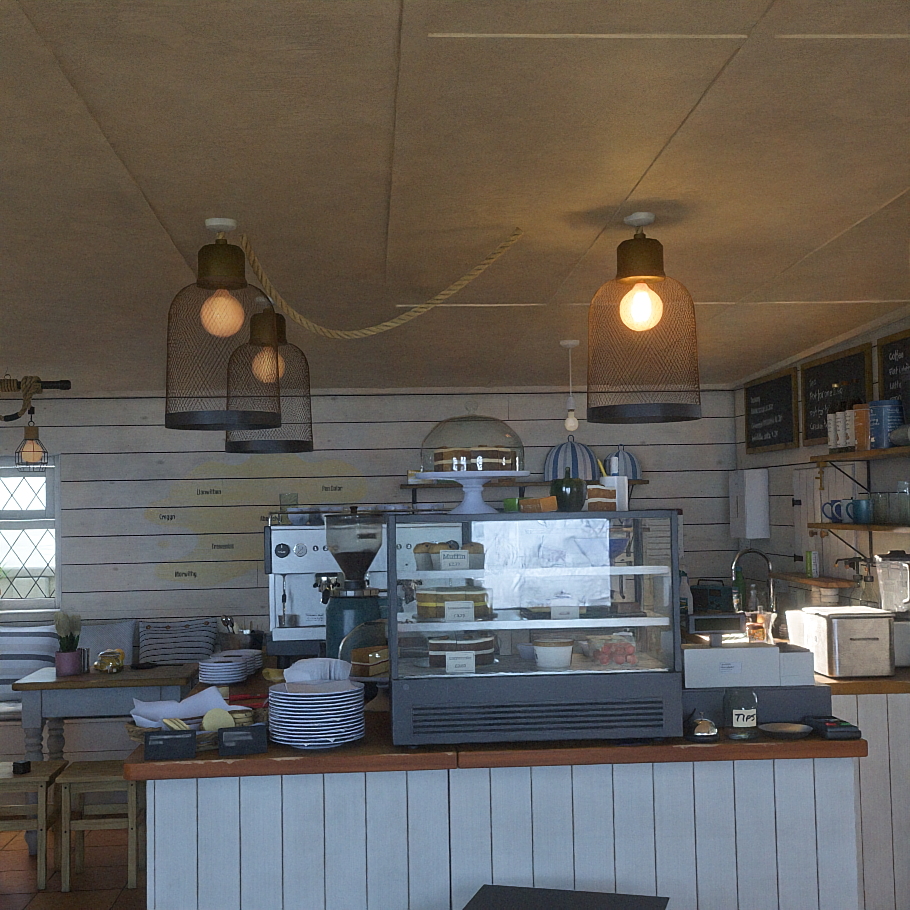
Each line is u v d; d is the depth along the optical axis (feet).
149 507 22.756
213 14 6.797
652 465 23.394
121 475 22.724
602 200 10.633
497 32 7.102
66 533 22.621
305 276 13.378
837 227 11.760
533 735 9.898
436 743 9.846
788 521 20.664
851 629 13.845
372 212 10.861
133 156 9.206
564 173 9.831
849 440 16.611
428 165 9.549
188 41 7.150
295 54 7.360
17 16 6.738
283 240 11.791
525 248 12.305
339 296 14.485
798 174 10.013
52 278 13.259
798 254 12.842
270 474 22.904
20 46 7.133
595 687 9.946
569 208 10.864
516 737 9.888
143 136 8.767
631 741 10.058
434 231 11.562
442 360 19.710
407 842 9.879
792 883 10.069
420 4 6.663
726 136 9.024
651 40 7.216
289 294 14.315
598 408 10.840
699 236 11.977
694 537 23.397
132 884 16.612
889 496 15.635
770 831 10.073
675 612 10.019
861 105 8.453
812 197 10.700
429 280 13.704
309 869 9.815
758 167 9.796
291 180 9.870
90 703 18.443
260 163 9.421
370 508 15.191
